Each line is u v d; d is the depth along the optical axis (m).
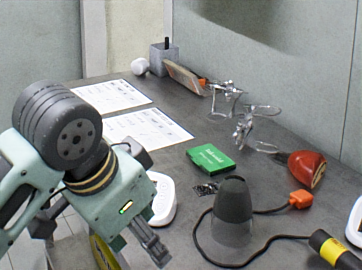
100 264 1.580
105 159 0.492
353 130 1.085
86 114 0.445
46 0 2.770
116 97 1.526
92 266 1.617
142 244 0.538
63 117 0.429
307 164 1.047
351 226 0.862
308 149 1.191
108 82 1.645
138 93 1.552
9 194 0.418
